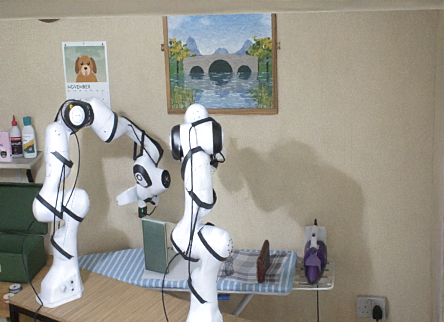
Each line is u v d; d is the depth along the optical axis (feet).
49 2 1.637
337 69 12.510
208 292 10.464
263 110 12.825
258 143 13.030
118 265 12.938
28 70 13.489
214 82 12.903
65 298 11.896
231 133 13.077
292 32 12.507
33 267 13.324
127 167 13.562
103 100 13.342
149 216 13.697
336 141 12.780
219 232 10.268
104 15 1.625
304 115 12.779
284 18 12.480
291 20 12.466
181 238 10.397
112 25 13.029
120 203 12.628
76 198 11.756
